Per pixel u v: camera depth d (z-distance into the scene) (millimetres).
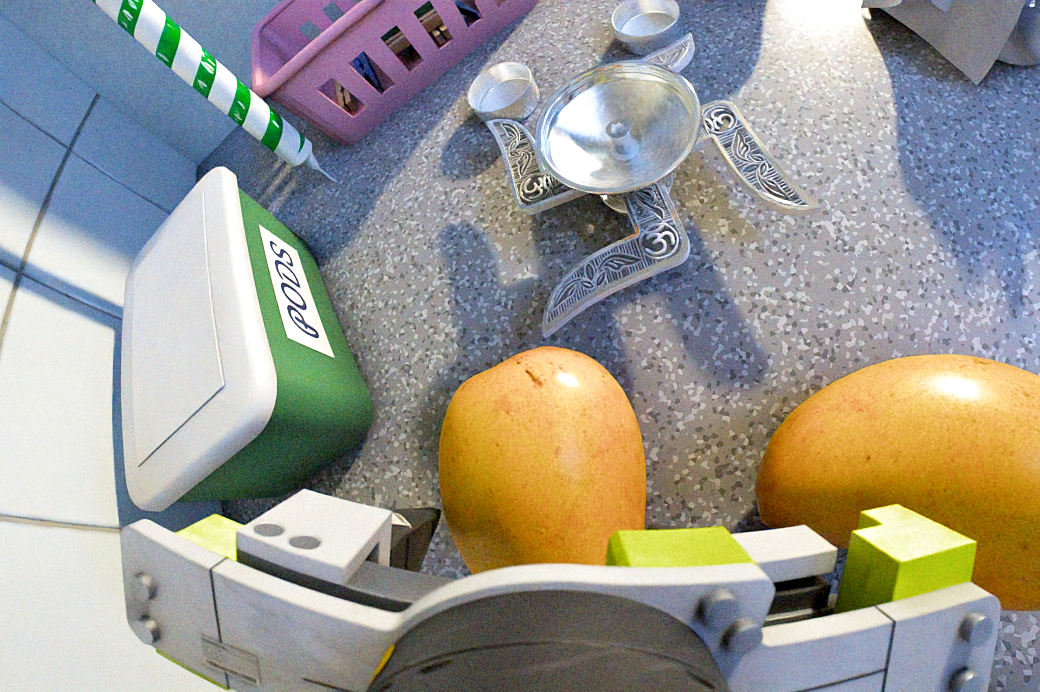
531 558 99
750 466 126
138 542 52
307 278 249
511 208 238
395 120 330
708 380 151
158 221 354
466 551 112
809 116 183
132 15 182
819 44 198
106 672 86
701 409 146
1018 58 128
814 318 142
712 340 158
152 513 168
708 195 190
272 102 464
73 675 76
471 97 283
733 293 163
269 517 68
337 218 301
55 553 108
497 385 131
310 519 71
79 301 223
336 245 287
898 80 165
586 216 215
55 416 157
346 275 268
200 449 131
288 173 365
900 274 130
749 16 230
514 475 110
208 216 214
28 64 280
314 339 202
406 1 276
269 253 225
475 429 124
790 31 211
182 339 169
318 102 296
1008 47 129
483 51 326
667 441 146
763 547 62
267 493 184
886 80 169
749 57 217
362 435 195
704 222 185
